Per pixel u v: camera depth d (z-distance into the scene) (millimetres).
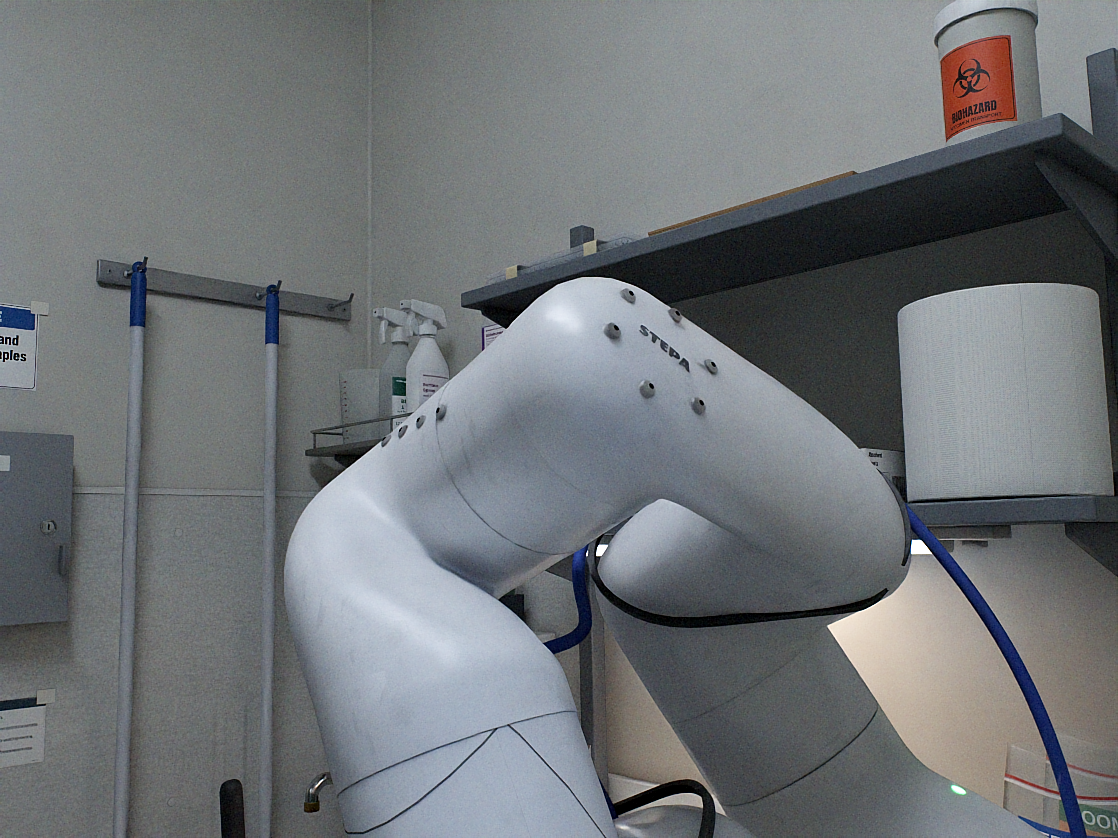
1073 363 950
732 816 443
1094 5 1152
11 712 1630
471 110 1980
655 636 435
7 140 1719
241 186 2011
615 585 449
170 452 1856
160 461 1842
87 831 1691
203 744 1841
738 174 1499
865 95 1356
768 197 1148
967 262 1238
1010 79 1016
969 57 1034
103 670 1735
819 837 416
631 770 1566
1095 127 1090
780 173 1446
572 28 1785
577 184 1748
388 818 306
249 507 1950
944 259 1260
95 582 1741
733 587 407
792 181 1430
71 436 1671
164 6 1938
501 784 305
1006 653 416
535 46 1854
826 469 386
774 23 1472
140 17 1903
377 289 2174
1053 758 402
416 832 301
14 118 1730
